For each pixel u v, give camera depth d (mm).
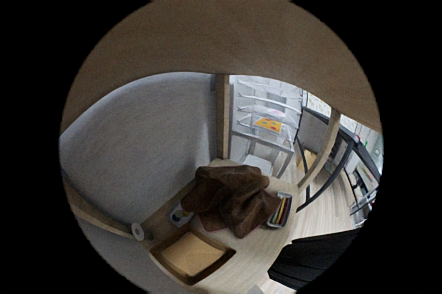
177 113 197
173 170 241
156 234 95
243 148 834
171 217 168
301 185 212
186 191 258
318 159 146
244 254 77
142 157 144
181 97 186
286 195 213
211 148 383
